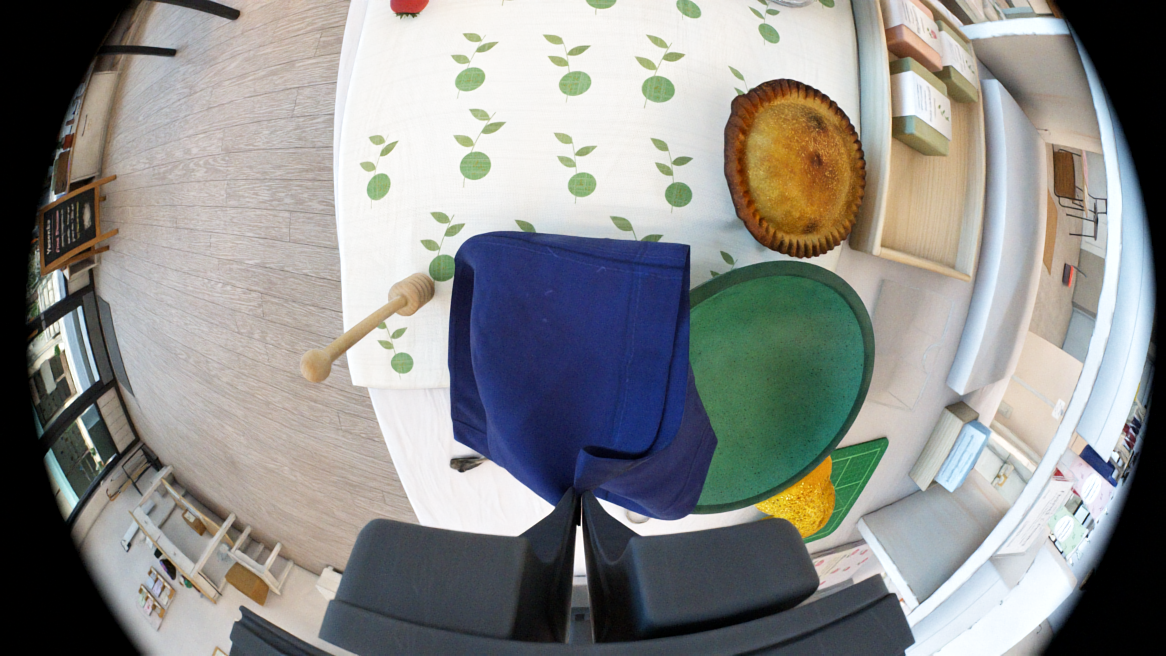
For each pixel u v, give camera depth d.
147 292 0.789
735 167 0.154
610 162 0.177
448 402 0.228
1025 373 0.882
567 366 0.154
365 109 0.154
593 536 0.076
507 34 0.147
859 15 0.129
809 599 0.412
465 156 0.172
